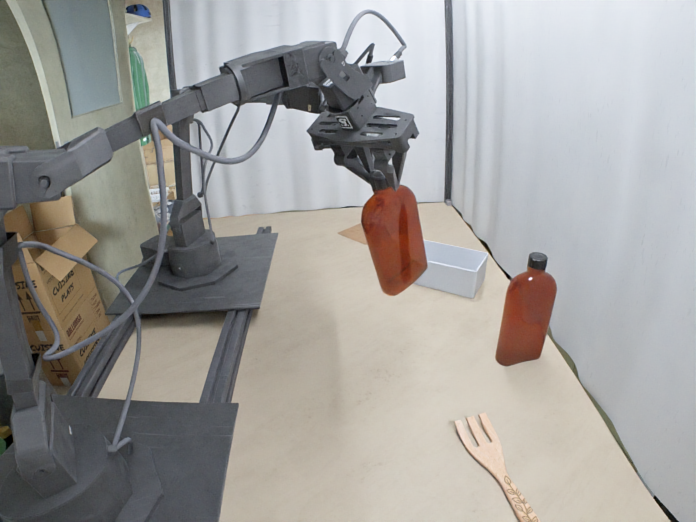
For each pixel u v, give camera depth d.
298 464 0.533
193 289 0.890
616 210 0.533
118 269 2.177
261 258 1.016
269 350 0.767
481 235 1.167
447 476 0.503
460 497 0.470
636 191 0.469
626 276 0.510
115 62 2.023
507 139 0.901
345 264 1.068
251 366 0.726
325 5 1.129
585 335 0.643
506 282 0.952
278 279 1.012
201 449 0.499
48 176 0.251
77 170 0.265
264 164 1.351
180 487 0.438
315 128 0.519
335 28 1.169
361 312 0.872
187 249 0.891
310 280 1.002
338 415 0.618
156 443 0.501
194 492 0.434
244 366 0.726
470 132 1.161
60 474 0.332
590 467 0.477
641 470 0.447
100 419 0.529
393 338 0.789
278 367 0.724
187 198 0.887
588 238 0.619
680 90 0.362
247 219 1.390
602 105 0.524
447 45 1.189
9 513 0.319
